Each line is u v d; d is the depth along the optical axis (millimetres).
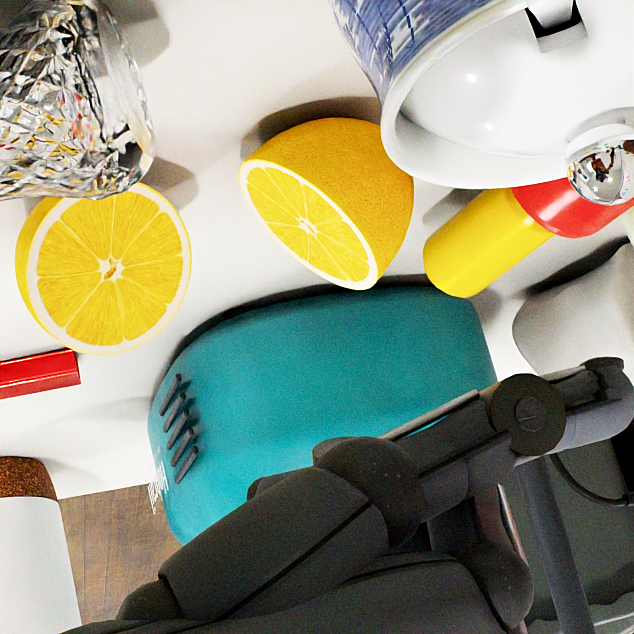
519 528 1285
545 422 214
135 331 462
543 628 1230
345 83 448
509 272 662
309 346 595
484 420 211
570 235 495
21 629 697
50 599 714
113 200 446
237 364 598
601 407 219
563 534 869
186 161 472
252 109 449
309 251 475
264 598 182
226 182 495
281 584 183
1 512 719
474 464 207
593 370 224
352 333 602
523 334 672
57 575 726
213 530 192
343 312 605
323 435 582
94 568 4642
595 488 1309
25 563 713
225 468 595
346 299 610
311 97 451
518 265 655
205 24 393
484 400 214
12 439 714
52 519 742
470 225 526
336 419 584
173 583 185
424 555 196
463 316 633
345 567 188
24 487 733
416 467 204
